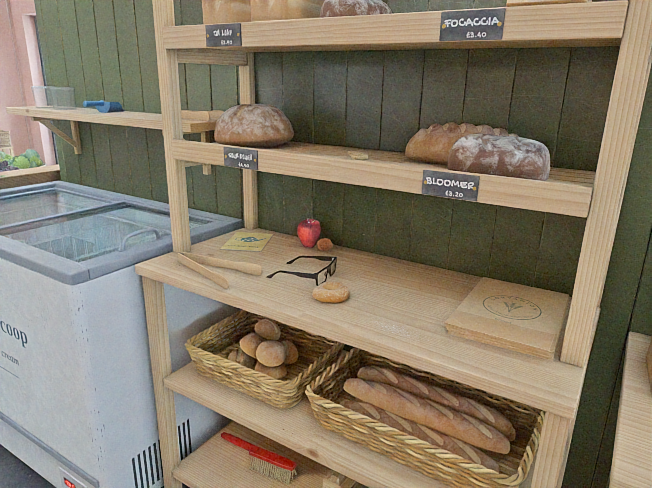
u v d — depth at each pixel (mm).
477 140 951
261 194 1662
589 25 755
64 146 2260
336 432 1240
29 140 7102
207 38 1164
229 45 1134
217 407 1353
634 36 734
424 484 1096
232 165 1224
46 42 2134
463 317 1032
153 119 1599
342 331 1015
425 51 1244
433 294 1200
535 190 858
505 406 1285
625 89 757
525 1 907
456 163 977
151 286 1364
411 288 1232
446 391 1250
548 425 842
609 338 1200
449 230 1331
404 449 1182
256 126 1297
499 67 1160
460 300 1170
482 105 1202
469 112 1223
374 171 1018
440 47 1164
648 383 962
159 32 1259
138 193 2054
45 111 1898
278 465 1527
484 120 1209
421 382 1284
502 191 889
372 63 1328
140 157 1987
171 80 1292
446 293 1207
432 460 1081
